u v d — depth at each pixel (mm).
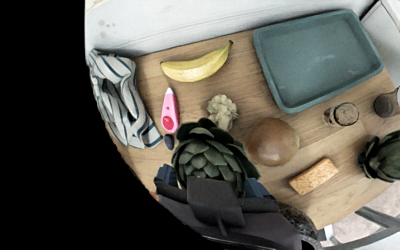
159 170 51
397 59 490
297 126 306
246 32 364
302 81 355
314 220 193
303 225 130
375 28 540
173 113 200
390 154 248
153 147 140
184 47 284
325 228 568
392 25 483
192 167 87
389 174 229
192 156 99
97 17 74
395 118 388
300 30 413
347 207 230
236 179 113
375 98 399
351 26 474
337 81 384
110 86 120
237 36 351
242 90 301
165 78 233
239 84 304
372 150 305
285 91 331
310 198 226
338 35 449
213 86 278
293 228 52
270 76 310
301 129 305
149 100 190
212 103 244
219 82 288
